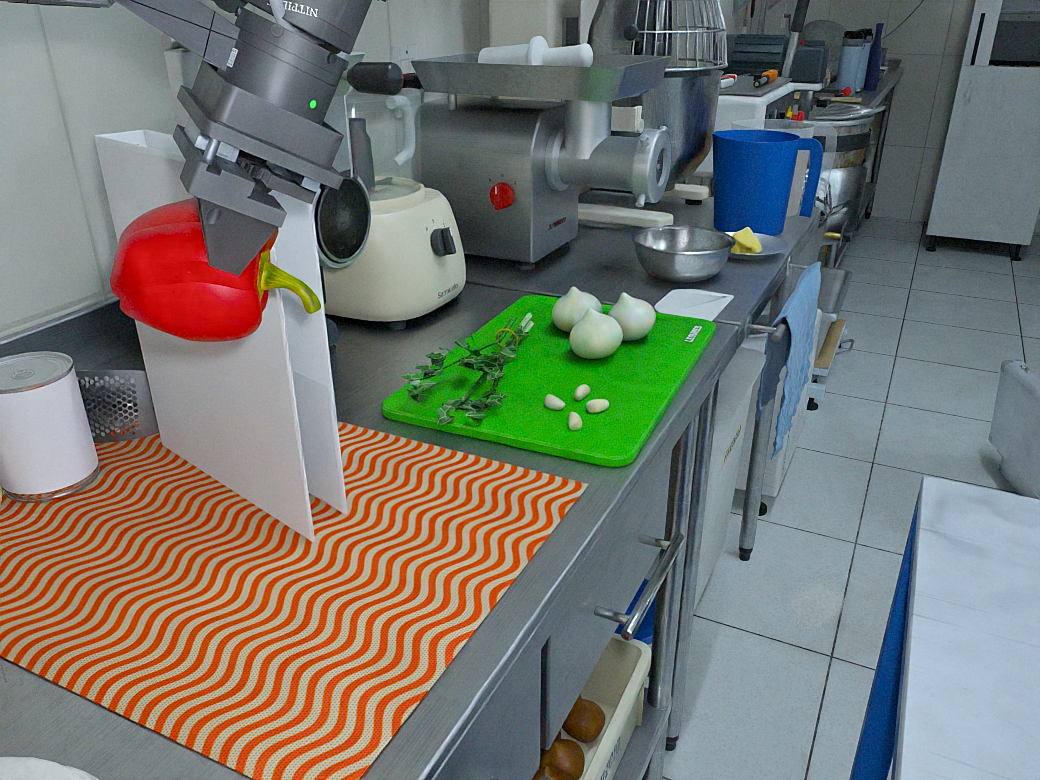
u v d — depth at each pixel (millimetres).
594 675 1354
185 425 769
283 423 642
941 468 2479
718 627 1863
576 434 821
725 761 1539
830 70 3751
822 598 1950
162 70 1045
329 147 423
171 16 396
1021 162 4132
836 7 4880
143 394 830
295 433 635
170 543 678
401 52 1472
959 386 2990
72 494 744
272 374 628
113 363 1010
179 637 579
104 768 484
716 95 1528
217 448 739
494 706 559
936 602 651
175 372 744
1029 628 625
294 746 496
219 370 685
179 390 751
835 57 3719
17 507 726
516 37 1580
